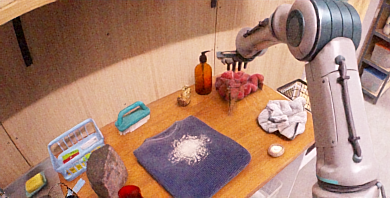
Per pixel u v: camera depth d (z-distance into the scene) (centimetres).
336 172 27.0
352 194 26.7
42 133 48.1
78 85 53.8
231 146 70.4
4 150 35.7
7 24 23.2
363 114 27.7
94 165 45.3
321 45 26.4
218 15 86.2
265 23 38.7
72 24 41.6
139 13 58.6
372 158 27.7
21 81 34.8
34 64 36.6
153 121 77.8
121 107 73.7
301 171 193.5
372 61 277.2
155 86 82.5
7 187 38.6
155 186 60.5
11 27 24.7
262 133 85.7
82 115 60.2
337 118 26.9
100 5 45.8
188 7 72.6
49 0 22.1
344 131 26.8
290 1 115.2
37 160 49.3
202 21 82.0
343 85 26.0
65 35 41.5
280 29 35.4
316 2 24.5
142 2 56.9
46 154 52.1
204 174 61.4
